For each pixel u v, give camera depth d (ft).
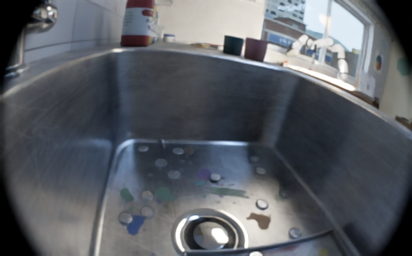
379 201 0.515
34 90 0.258
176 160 1.072
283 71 1.207
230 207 0.812
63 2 0.624
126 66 0.977
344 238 0.634
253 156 1.216
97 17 1.248
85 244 0.431
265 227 0.719
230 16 5.097
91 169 0.621
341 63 5.044
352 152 0.722
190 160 1.095
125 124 1.098
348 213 0.671
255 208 0.821
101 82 0.755
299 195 0.929
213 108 1.226
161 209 0.739
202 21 5.023
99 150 0.740
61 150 0.395
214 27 5.182
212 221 0.725
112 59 0.873
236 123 1.307
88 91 0.601
